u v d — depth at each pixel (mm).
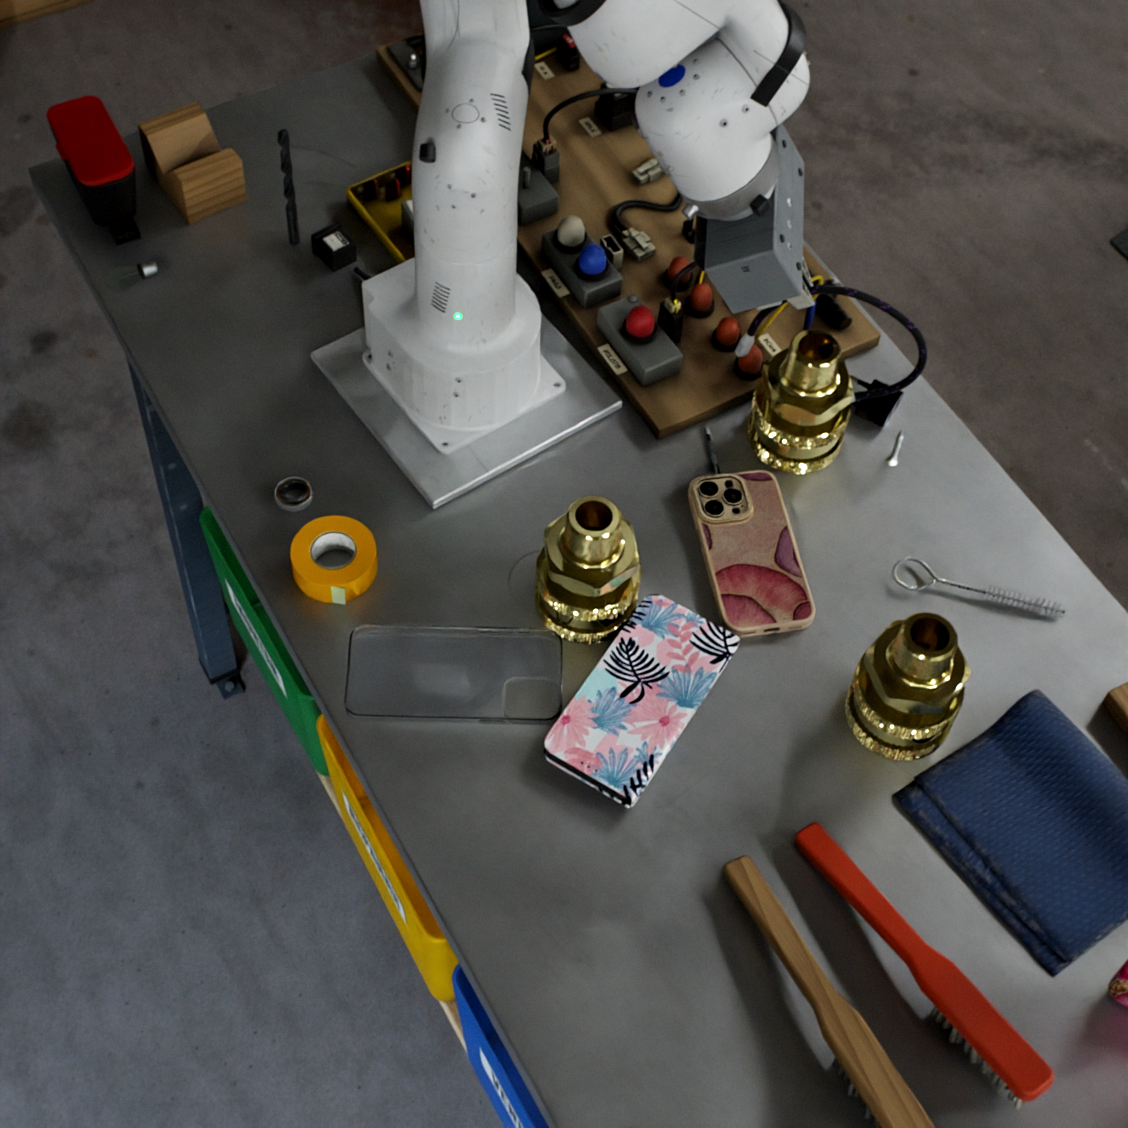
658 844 1240
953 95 3017
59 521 2426
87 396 2555
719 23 1140
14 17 3008
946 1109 1140
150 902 2113
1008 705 1318
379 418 1436
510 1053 1166
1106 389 2647
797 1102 1139
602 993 1175
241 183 1568
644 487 1421
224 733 2248
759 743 1290
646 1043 1157
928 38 3101
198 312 1508
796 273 1267
